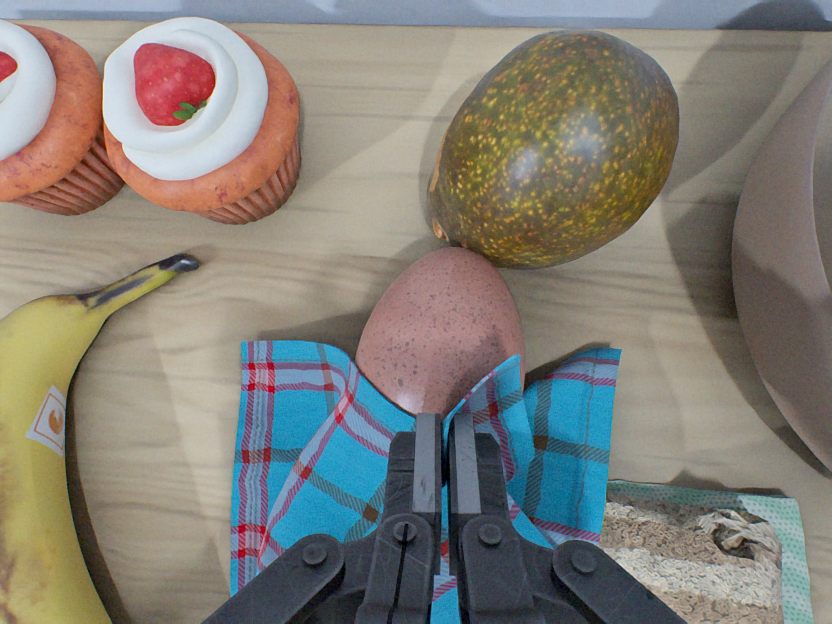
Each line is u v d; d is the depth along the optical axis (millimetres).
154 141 192
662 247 234
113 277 252
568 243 182
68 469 235
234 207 223
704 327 225
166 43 200
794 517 201
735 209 235
